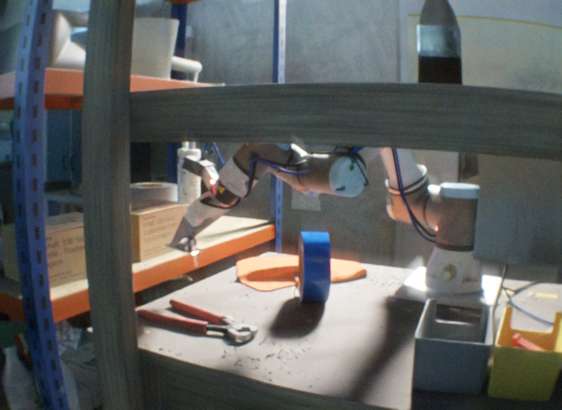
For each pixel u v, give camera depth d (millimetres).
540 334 664
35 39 667
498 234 548
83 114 652
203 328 782
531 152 457
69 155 3355
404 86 505
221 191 886
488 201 554
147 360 716
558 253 526
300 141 564
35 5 652
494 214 550
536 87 2450
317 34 2980
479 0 2532
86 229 676
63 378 857
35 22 658
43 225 736
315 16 2983
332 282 1072
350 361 695
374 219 2991
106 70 625
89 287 690
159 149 3625
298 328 819
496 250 550
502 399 555
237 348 735
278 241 1519
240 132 595
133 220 1012
